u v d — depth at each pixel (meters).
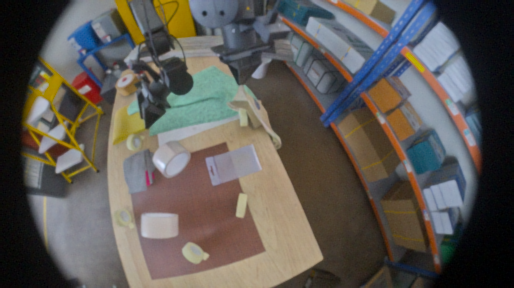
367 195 1.181
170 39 0.241
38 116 0.470
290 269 0.291
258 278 0.278
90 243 0.737
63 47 0.706
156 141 0.409
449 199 0.396
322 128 1.460
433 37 0.309
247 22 0.157
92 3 0.600
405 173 1.063
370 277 0.817
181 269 0.269
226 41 0.205
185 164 0.378
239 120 0.461
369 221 1.068
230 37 0.195
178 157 0.383
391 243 0.845
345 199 1.159
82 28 0.617
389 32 0.500
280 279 0.279
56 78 0.583
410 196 0.738
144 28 0.217
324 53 1.088
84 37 0.684
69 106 1.151
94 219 0.849
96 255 0.705
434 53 0.345
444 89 0.340
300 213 0.357
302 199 1.145
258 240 0.321
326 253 0.951
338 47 0.977
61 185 0.849
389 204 0.917
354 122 1.100
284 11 1.366
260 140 0.438
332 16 1.172
